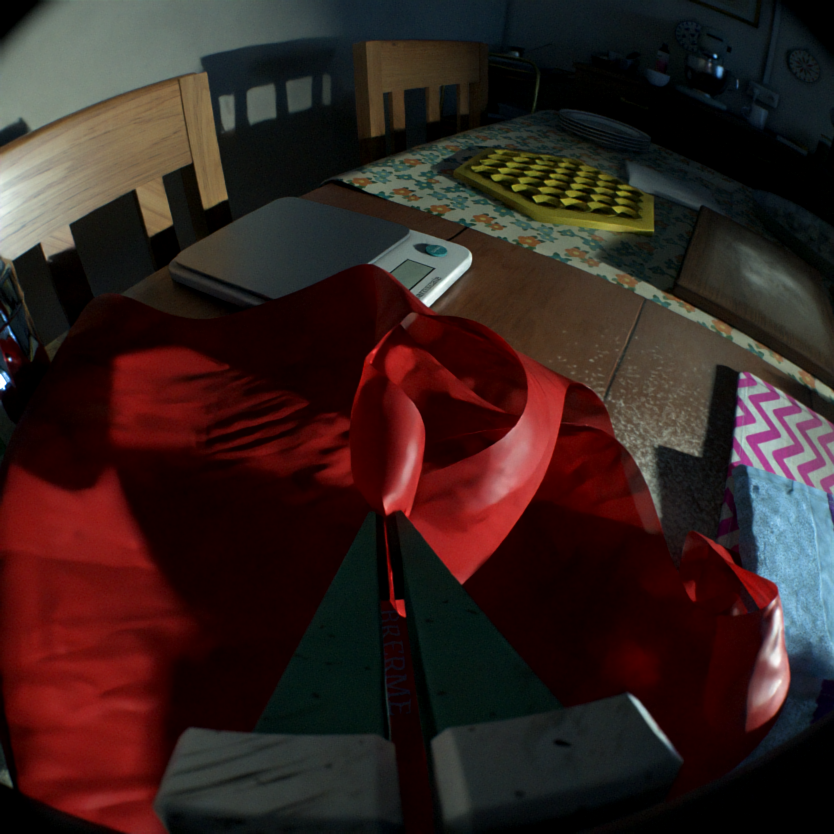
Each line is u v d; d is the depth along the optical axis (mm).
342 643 56
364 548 95
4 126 540
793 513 228
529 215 484
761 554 210
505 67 1496
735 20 1225
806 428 292
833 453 277
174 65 806
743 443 276
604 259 435
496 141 687
